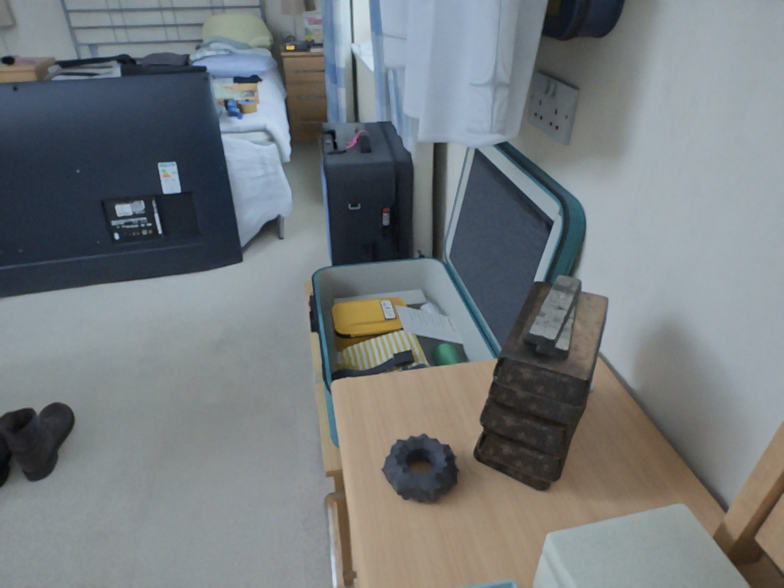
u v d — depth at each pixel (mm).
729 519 470
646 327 693
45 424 1526
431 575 512
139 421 1667
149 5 3725
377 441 651
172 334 2042
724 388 572
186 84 2150
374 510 571
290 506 1411
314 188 3276
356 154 1490
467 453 635
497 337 1018
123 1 3684
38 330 2067
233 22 3628
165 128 2159
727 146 534
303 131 3997
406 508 573
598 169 763
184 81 2147
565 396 500
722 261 556
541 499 582
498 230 1027
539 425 538
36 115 2041
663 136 623
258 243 2669
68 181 2137
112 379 1830
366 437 657
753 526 455
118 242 2290
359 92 3100
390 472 582
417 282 1354
